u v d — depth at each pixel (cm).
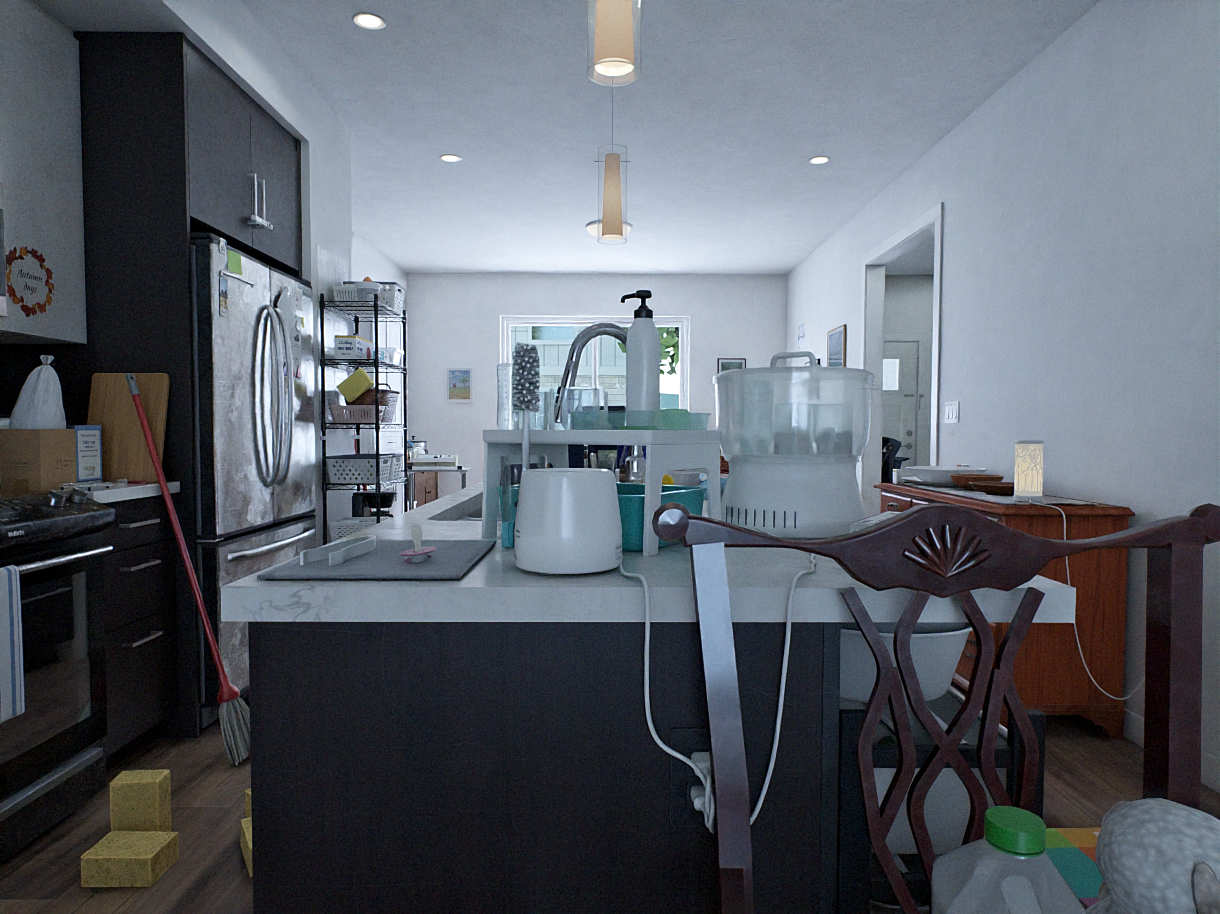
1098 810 223.3
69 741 210.5
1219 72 236.0
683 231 637.1
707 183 512.8
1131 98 275.9
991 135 377.3
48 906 177.1
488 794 89.1
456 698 88.6
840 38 322.4
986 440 381.5
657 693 88.7
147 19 255.3
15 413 224.8
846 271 608.7
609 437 111.8
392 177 502.4
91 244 265.9
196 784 238.0
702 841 89.5
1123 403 279.8
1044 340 330.8
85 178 264.9
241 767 250.0
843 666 120.3
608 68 162.7
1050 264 326.4
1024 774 83.0
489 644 88.3
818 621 88.4
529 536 94.5
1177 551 83.3
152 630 257.1
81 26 259.9
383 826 89.2
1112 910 68.7
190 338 268.3
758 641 88.5
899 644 83.7
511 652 88.4
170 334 267.4
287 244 348.6
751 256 728.3
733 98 381.1
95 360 267.6
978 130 390.7
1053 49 324.6
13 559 190.6
